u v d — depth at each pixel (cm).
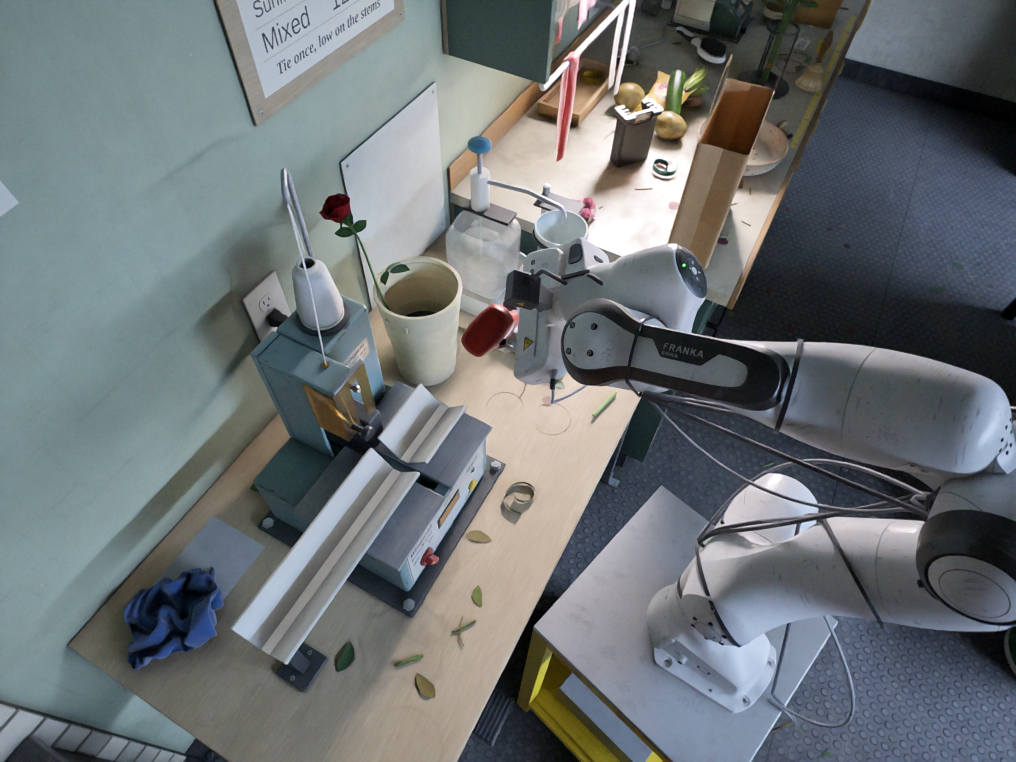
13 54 64.3
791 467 219.3
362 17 106.1
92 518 98.8
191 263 95.8
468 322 146.5
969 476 55.6
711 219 135.3
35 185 71.3
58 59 68.2
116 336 89.1
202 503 119.9
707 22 210.5
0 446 80.3
